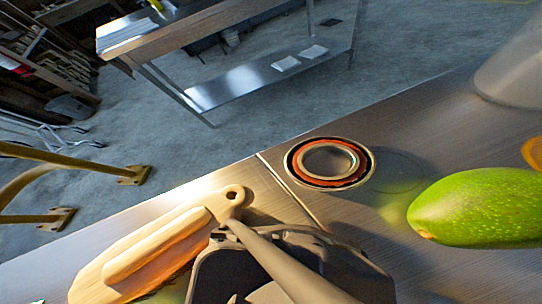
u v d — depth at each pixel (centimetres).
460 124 19.6
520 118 18.4
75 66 253.7
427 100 22.3
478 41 136.0
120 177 142.9
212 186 22.8
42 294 20.2
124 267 14.0
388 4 198.8
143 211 23.2
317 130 23.8
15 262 23.6
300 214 18.3
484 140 18.1
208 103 140.2
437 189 13.1
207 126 156.8
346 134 22.3
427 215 12.2
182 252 14.3
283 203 19.4
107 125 199.0
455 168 17.3
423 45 148.2
